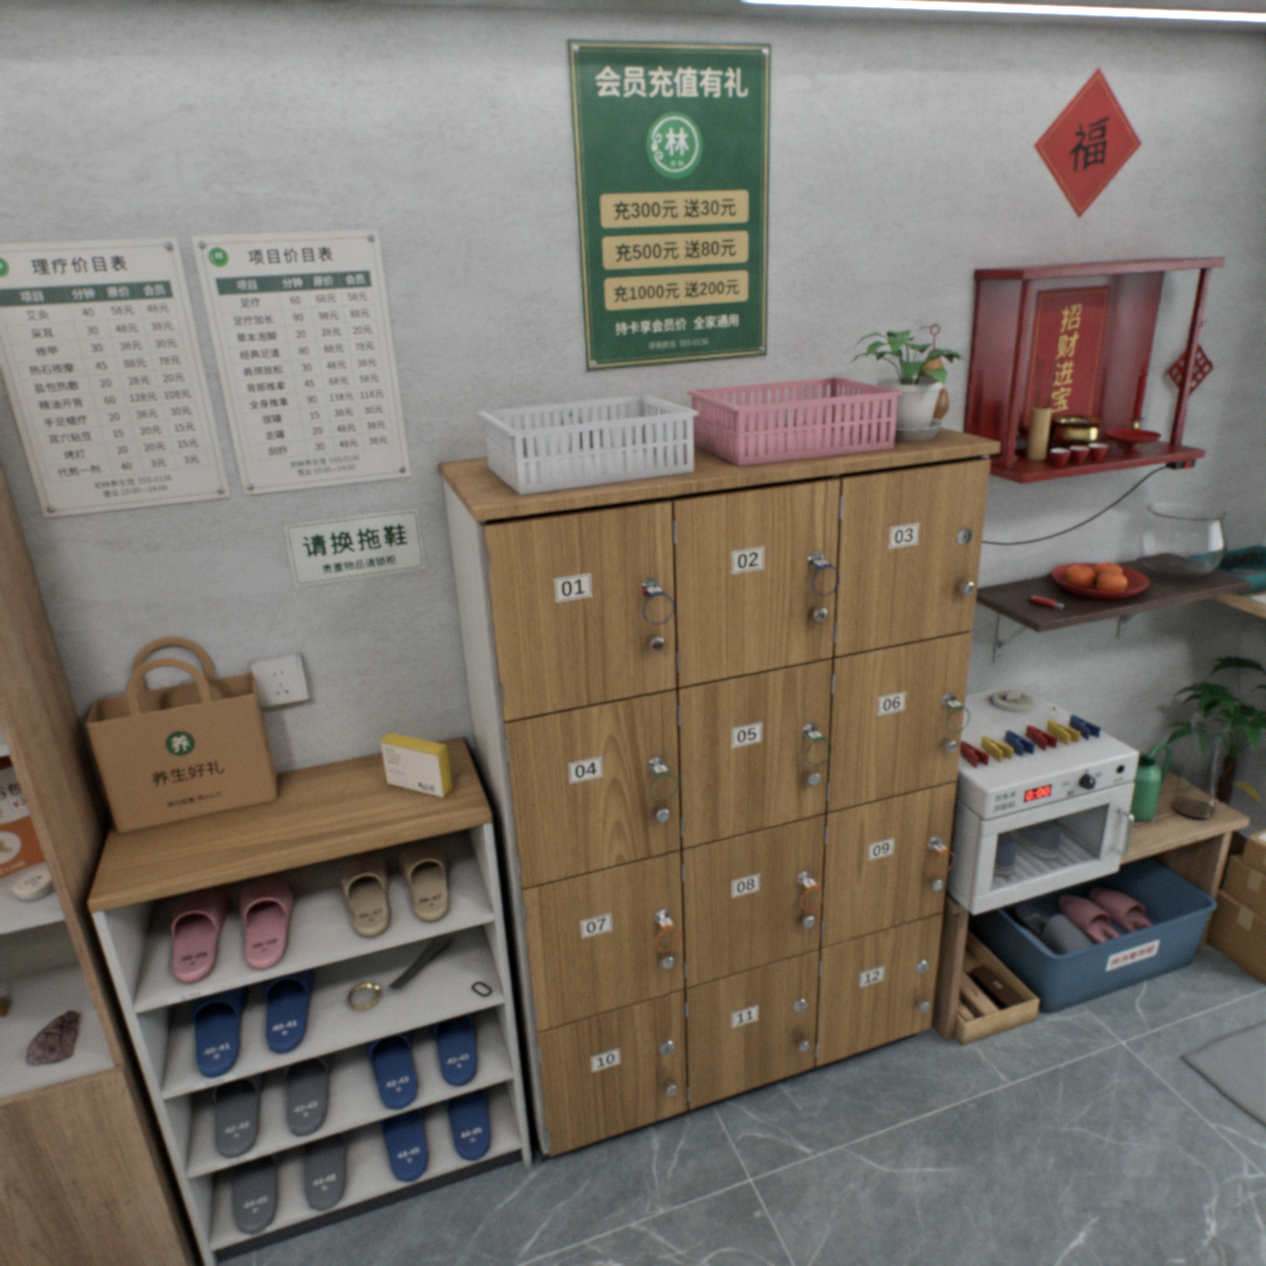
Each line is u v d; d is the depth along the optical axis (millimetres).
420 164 1534
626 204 1660
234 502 1620
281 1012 1769
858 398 1595
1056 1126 2025
